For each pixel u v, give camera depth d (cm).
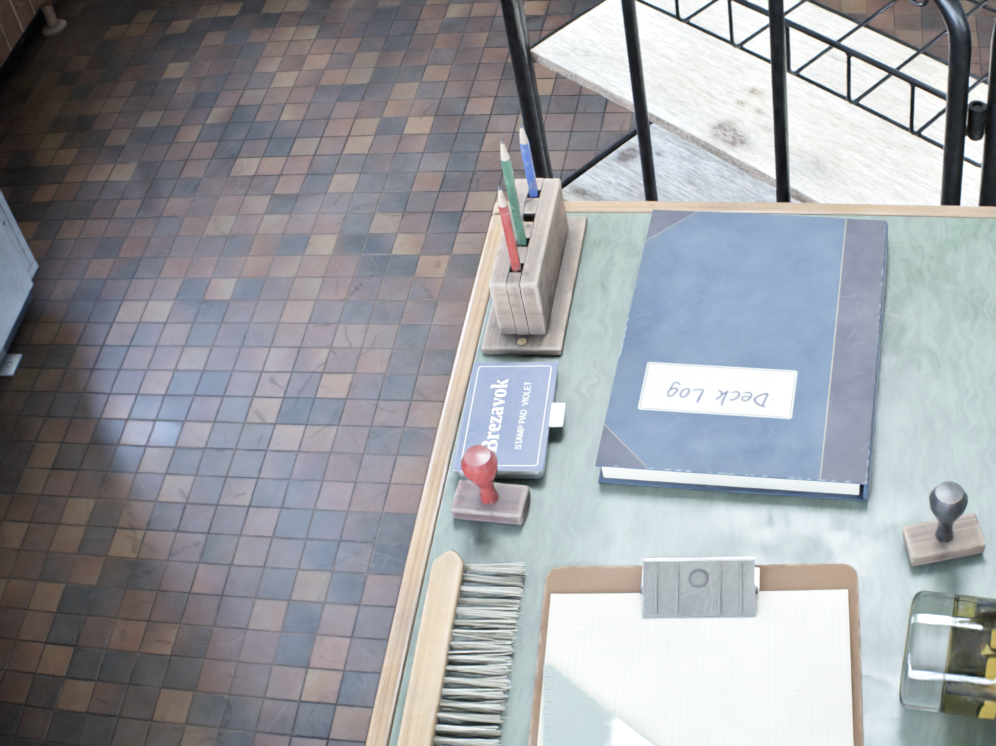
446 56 294.6
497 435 115.6
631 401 115.7
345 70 294.7
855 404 113.9
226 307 252.3
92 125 291.7
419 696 100.9
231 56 302.4
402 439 229.9
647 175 207.0
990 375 117.8
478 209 263.2
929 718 98.6
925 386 117.5
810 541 108.8
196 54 304.4
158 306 254.0
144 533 221.3
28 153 288.0
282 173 274.8
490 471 107.6
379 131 280.4
